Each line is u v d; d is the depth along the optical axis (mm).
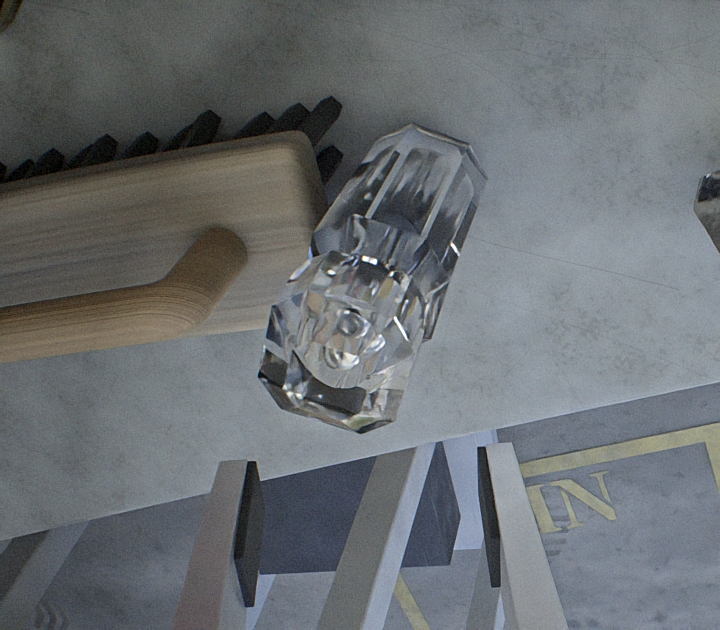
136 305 288
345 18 339
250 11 337
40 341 292
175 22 338
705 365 427
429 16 340
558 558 1634
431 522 1261
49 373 428
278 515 1256
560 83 355
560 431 1483
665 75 353
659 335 418
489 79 354
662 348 422
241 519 200
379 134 366
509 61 350
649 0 337
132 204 317
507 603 197
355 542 853
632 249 395
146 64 347
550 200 382
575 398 437
